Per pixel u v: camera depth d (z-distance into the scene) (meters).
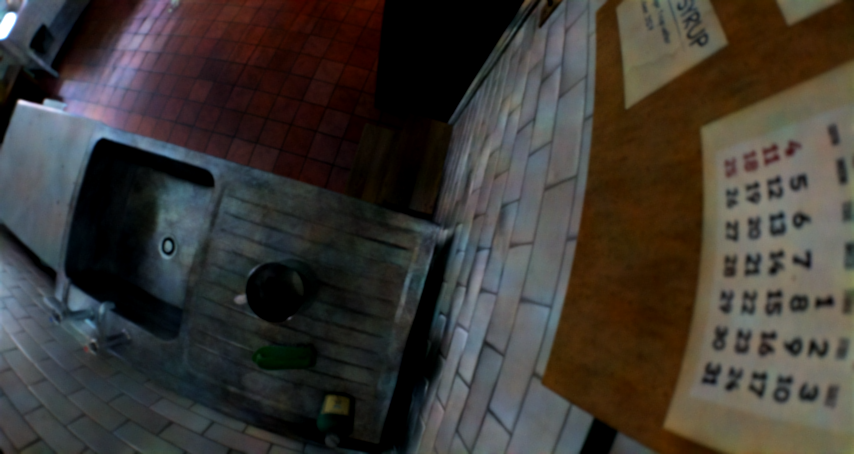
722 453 0.089
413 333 0.985
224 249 0.703
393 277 0.785
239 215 0.721
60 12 0.989
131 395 0.455
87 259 0.680
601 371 0.210
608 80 0.300
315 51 1.689
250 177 0.729
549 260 0.358
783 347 0.081
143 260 0.872
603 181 0.280
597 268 0.257
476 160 0.846
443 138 1.282
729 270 0.129
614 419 0.177
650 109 0.227
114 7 1.347
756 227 0.116
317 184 1.632
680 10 0.185
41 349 0.318
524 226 0.452
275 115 1.614
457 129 1.333
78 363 0.402
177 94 1.488
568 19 0.458
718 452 0.092
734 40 0.131
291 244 0.743
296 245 0.745
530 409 0.292
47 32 0.857
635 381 0.174
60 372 0.323
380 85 1.459
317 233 0.758
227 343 0.684
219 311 0.688
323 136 1.659
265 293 0.654
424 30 1.019
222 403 0.630
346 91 1.706
